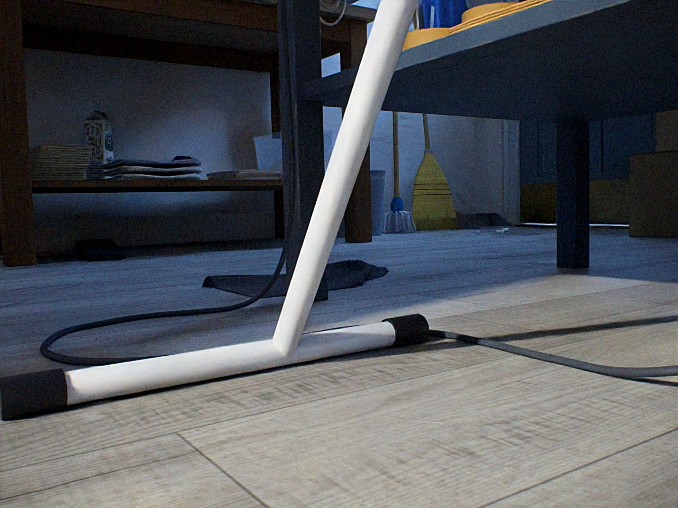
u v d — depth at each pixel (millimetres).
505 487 306
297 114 876
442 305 844
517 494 298
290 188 823
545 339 624
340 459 345
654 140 2658
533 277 1116
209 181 1921
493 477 317
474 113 1064
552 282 1043
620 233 2363
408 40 803
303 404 441
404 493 302
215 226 2578
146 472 335
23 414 426
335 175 443
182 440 379
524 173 3213
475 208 3386
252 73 2654
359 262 1168
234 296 982
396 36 391
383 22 388
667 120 2053
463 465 332
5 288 1168
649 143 2670
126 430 399
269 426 399
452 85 800
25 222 1643
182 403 451
